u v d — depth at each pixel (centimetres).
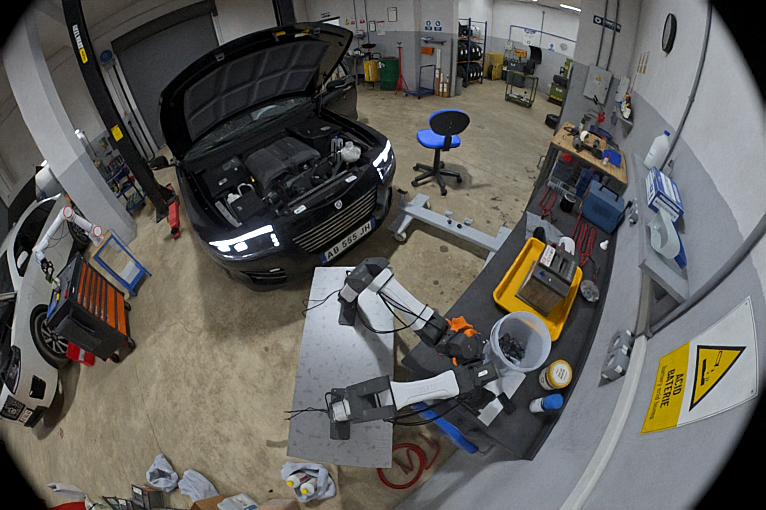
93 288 135.0
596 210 107.3
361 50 589.1
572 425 43.4
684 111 34.1
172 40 390.8
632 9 100.6
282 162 181.2
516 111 456.1
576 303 84.7
